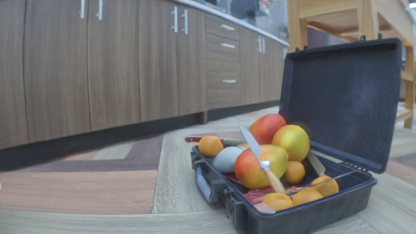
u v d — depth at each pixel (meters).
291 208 0.379
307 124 0.786
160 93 1.349
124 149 1.095
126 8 1.089
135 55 1.179
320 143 0.715
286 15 3.266
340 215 0.432
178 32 1.414
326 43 4.984
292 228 0.393
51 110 0.851
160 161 0.913
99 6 0.929
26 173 0.727
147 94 1.273
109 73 1.067
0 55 0.644
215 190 0.508
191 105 1.578
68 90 0.907
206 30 1.635
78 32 0.905
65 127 0.910
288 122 0.896
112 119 1.108
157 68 1.311
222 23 1.788
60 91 0.877
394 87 0.460
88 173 0.768
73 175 0.742
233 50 1.948
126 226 0.462
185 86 1.515
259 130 0.808
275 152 0.589
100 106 1.047
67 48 0.876
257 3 2.457
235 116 2.159
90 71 0.984
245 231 0.446
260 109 2.658
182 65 1.474
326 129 0.694
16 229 0.388
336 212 0.425
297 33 1.027
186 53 1.492
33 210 0.481
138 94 1.223
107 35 1.028
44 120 0.829
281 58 2.911
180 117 1.619
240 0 2.575
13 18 0.657
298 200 0.443
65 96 0.898
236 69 2.009
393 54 0.459
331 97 0.680
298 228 0.398
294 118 0.861
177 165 0.865
